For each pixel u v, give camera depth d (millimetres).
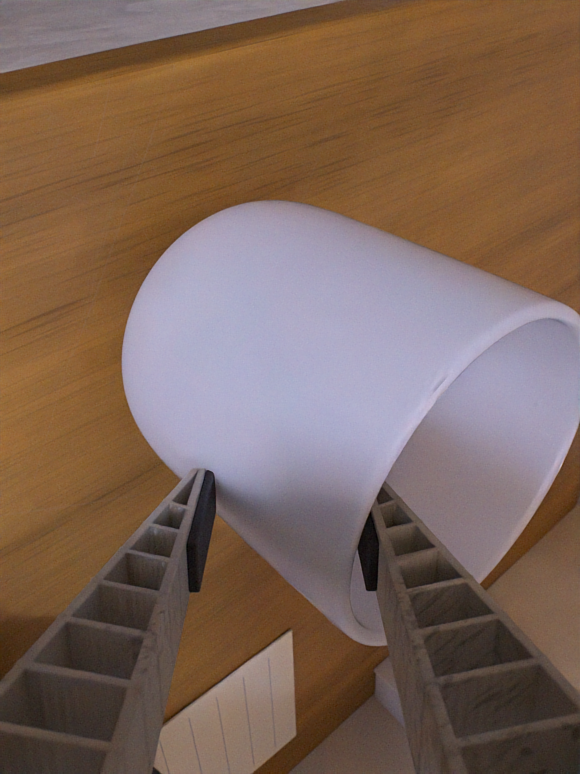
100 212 167
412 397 112
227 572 274
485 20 227
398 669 97
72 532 209
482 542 176
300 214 159
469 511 182
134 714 75
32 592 209
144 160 169
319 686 388
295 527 125
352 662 404
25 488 190
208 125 176
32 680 82
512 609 503
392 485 195
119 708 80
